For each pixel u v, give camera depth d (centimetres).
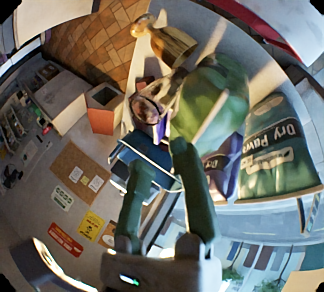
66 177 146.0
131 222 10.7
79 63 142.2
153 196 109.7
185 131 18.2
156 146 71.0
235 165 34.3
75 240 118.3
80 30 89.6
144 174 14.2
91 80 164.7
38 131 146.0
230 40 20.7
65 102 136.7
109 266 6.1
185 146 11.5
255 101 29.7
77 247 114.5
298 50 11.1
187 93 14.6
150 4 19.1
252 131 25.5
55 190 133.1
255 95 28.4
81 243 120.1
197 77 13.6
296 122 14.9
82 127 181.3
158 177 94.5
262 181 18.3
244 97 13.1
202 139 17.4
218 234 6.2
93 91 139.6
